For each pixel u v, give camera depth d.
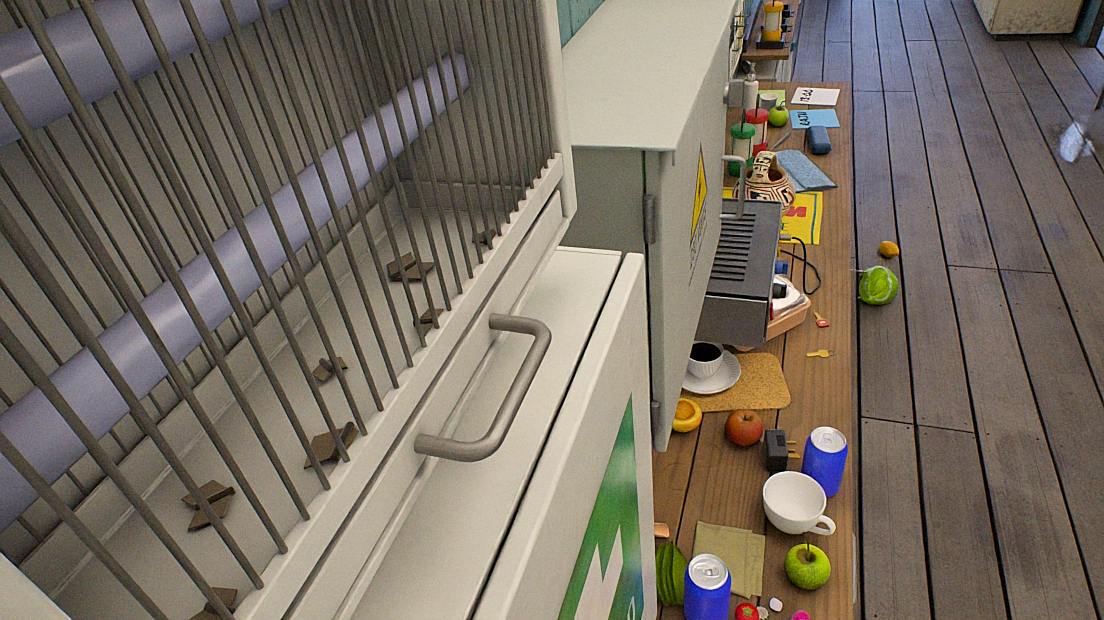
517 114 0.399
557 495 0.346
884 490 2.183
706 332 1.335
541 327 0.325
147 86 0.276
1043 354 2.557
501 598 0.297
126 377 0.199
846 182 2.012
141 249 0.282
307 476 0.286
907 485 2.188
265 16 0.178
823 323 1.537
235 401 0.328
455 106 0.409
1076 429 2.279
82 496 0.269
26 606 0.133
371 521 0.253
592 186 0.600
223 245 0.239
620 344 0.448
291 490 0.208
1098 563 1.921
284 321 0.197
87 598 0.252
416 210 0.456
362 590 0.249
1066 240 3.076
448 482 0.350
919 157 3.809
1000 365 2.540
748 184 1.821
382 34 0.395
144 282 0.285
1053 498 2.093
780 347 1.500
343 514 0.232
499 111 0.324
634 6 0.863
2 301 0.234
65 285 0.254
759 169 1.783
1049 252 3.023
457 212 0.292
